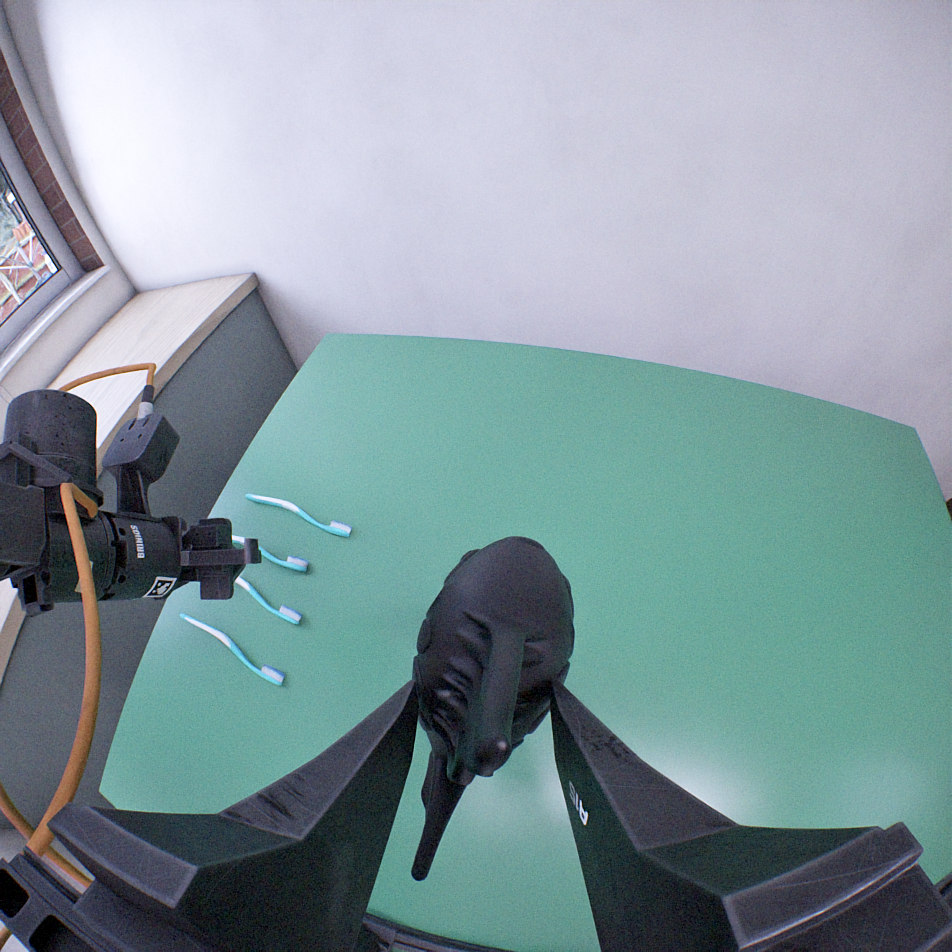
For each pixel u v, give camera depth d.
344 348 0.703
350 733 0.070
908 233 0.352
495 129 0.517
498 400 0.585
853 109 0.255
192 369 0.792
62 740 0.447
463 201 0.649
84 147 0.540
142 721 0.343
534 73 0.420
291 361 1.163
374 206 0.691
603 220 0.610
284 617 0.411
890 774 0.208
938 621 0.288
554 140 0.511
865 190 0.350
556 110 0.466
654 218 0.575
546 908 0.226
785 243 0.508
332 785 0.053
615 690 0.347
